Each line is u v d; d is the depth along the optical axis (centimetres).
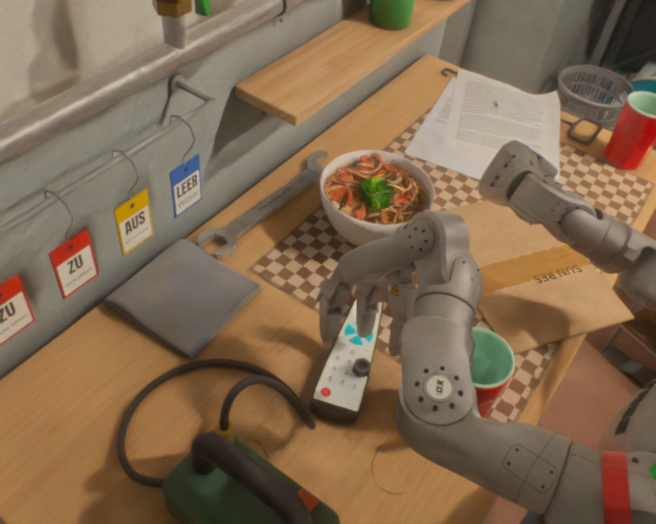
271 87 91.7
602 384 193.8
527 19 237.5
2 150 52.3
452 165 115.3
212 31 66.9
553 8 229.9
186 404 79.0
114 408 77.7
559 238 79.5
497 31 246.9
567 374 195.1
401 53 134.0
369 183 97.2
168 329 84.7
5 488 70.2
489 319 91.5
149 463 73.5
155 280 89.4
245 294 89.7
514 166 83.5
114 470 72.6
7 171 67.0
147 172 85.3
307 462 75.3
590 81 264.5
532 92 254.7
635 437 57.3
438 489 74.6
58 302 83.2
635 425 58.7
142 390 78.8
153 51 62.6
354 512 71.9
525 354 88.6
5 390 78.0
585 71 262.1
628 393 192.4
